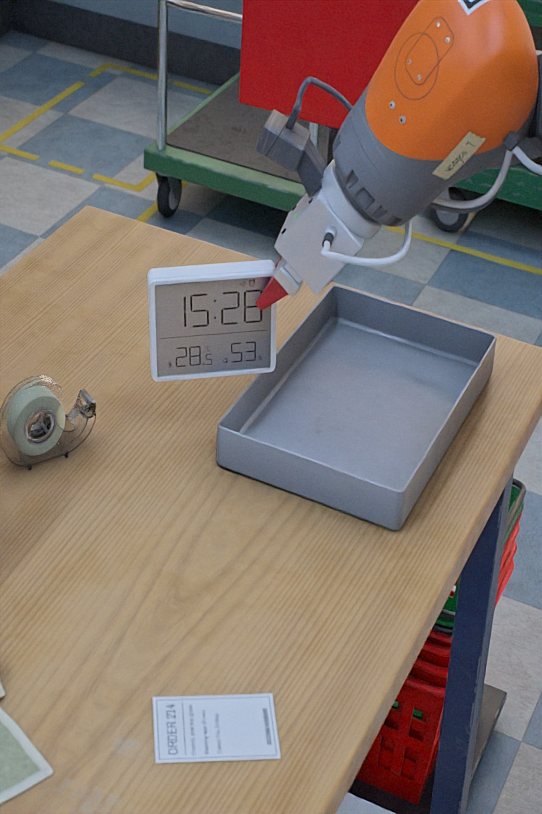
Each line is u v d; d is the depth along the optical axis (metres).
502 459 1.519
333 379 1.611
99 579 1.337
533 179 3.550
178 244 1.840
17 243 3.574
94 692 1.225
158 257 1.811
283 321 1.709
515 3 1.274
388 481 1.471
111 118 4.175
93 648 1.266
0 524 1.390
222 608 1.316
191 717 1.208
